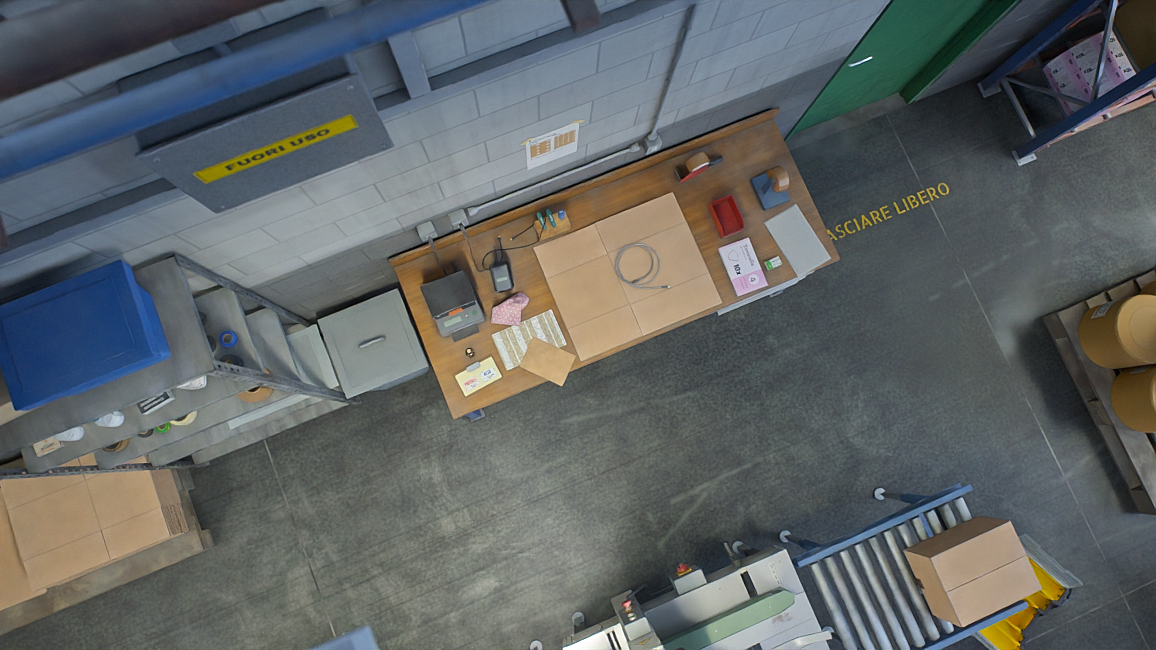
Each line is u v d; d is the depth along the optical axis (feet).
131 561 13.151
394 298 12.435
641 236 11.758
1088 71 13.694
